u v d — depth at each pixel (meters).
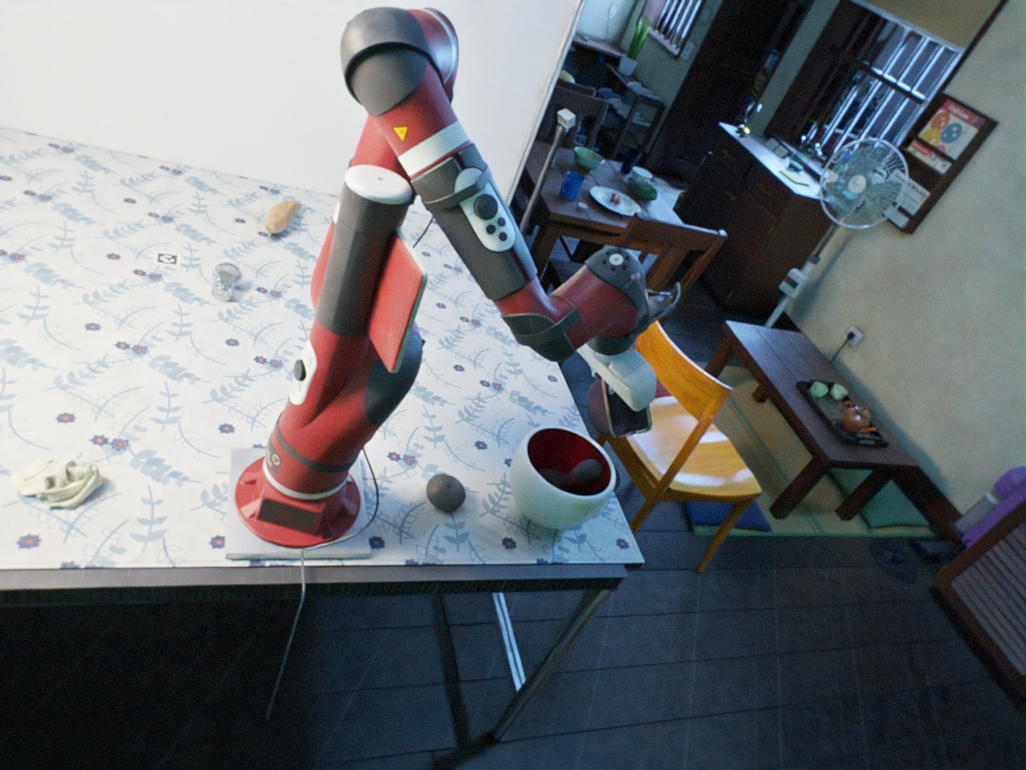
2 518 1.026
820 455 2.800
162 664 1.736
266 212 1.906
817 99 4.519
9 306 1.337
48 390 1.223
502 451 1.510
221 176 1.967
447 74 0.936
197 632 1.823
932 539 3.340
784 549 2.902
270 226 1.783
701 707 2.184
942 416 3.461
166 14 1.701
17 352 1.262
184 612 1.850
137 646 1.747
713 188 4.596
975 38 3.490
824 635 2.607
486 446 1.505
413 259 0.849
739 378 3.876
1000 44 3.385
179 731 1.639
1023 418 3.126
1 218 1.517
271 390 1.409
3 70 1.696
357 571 1.168
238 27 1.757
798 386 3.103
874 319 3.862
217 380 1.378
